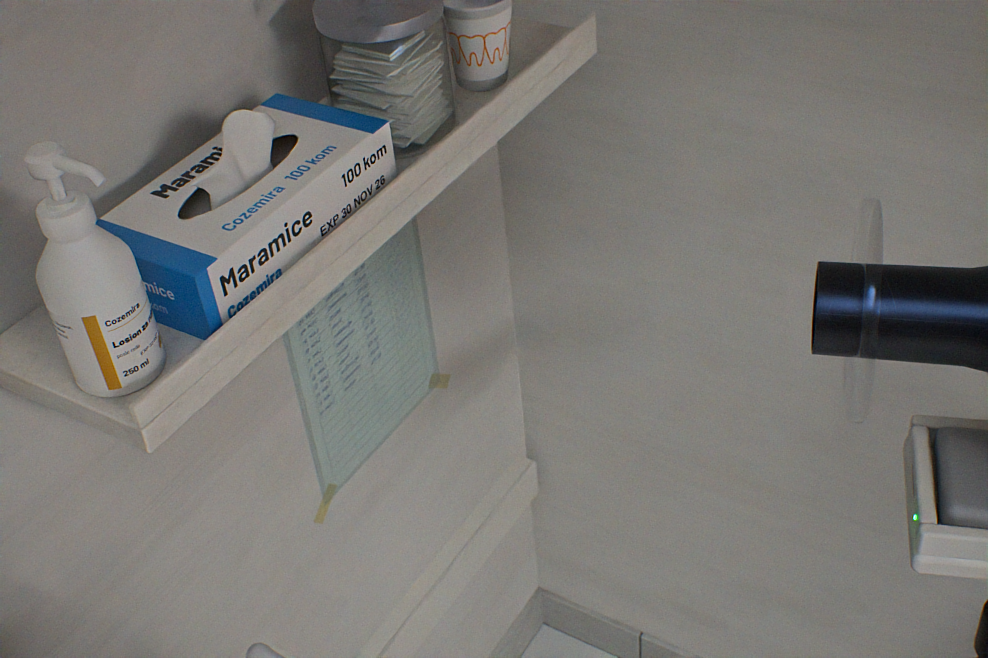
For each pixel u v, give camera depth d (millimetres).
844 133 1169
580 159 1366
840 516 1472
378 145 953
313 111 978
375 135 946
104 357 791
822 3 1105
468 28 1059
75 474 987
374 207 942
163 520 1097
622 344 1502
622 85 1276
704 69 1212
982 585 1412
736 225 1302
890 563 1472
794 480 1478
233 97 1022
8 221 861
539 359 1603
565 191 1406
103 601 1059
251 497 1202
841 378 1346
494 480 1673
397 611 1519
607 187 1369
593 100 1308
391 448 1409
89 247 760
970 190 1133
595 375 1562
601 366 1546
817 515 1492
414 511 1500
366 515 1403
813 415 1400
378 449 1385
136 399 782
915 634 1521
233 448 1155
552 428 1672
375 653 1473
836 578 1539
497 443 1648
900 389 1311
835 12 1103
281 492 1244
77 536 1009
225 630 1228
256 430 1178
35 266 893
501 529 1664
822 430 1406
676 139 1279
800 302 1316
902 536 1435
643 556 1730
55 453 962
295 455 1247
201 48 974
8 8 813
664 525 1664
